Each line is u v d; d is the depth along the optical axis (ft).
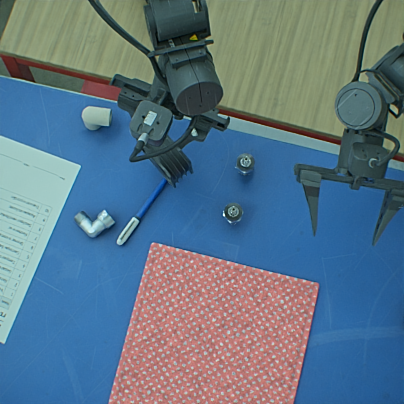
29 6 4.667
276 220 4.392
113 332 4.242
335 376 4.192
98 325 4.250
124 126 4.517
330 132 4.488
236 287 4.289
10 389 4.165
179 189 4.431
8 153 4.473
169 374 4.177
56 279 4.308
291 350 4.211
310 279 4.316
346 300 4.289
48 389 4.167
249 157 4.339
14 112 4.534
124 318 4.260
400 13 4.670
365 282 4.313
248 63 4.585
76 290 4.294
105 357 4.210
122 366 4.186
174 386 4.163
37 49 4.600
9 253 4.337
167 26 3.441
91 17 4.650
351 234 4.376
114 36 4.621
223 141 4.499
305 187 3.865
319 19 4.655
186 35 3.586
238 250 4.351
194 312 4.256
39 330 4.241
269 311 4.260
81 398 4.158
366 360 4.213
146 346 4.212
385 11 4.672
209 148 4.489
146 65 4.578
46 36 4.620
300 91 4.546
